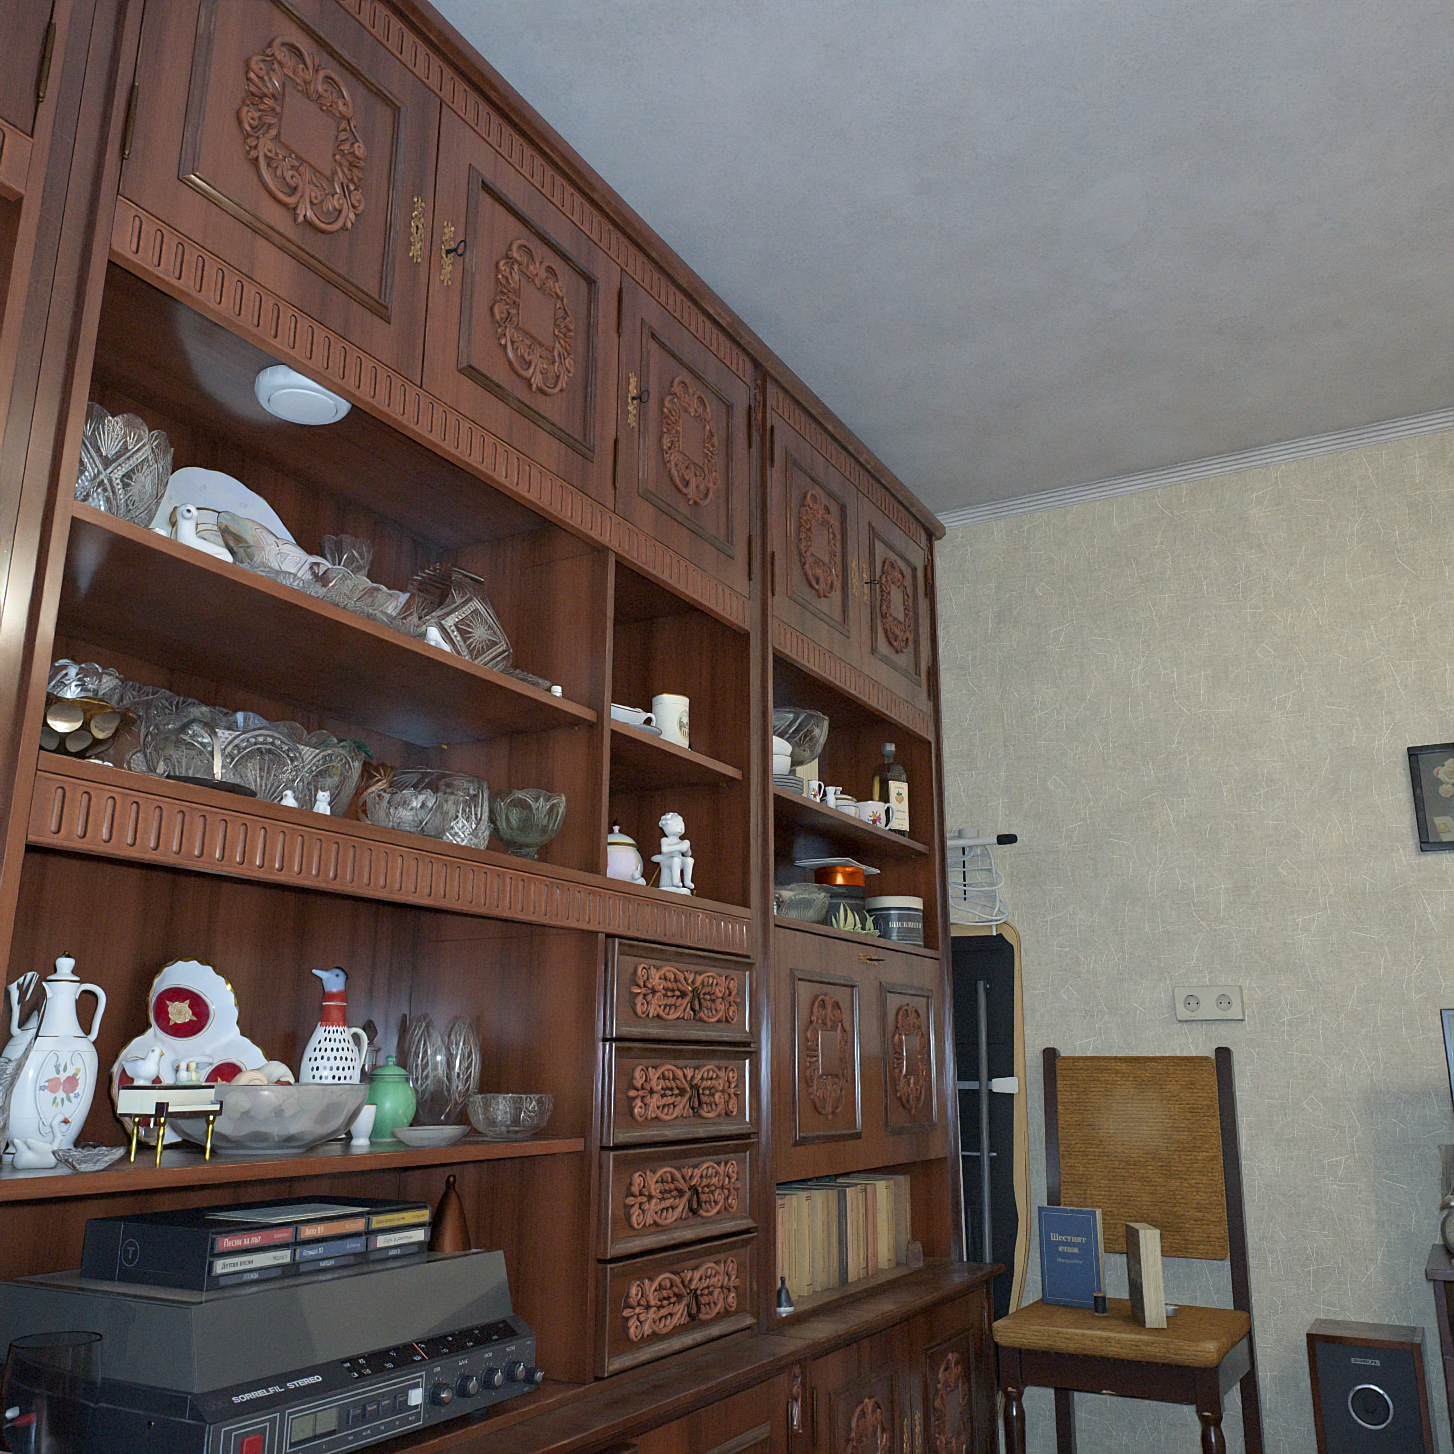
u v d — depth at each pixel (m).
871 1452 2.325
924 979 3.029
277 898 1.852
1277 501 3.273
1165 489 3.421
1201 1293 2.959
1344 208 2.385
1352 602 3.133
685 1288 1.977
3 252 1.231
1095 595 3.449
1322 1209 2.880
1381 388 3.012
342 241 1.612
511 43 2.009
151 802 1.277
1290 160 2.260
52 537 1.218
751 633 2.465
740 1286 2.131
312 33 1.605
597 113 2.155
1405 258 2.530
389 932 2.037
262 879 1.396
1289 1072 2.973
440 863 1.630
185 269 1.394
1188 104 2.130
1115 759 3.326
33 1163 1.236
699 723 2.471
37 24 1.271
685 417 2.327
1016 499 3.592
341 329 1.592
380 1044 1.991
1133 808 3.276
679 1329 1.961
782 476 2.677
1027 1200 3.138
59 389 1.255
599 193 2.138
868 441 3.276
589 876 1.906
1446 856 2.917
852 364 2.919
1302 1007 2.989
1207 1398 2.462
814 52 2.024
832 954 2.606
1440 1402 2.699
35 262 1.249
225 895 1.774
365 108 1.681
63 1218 1.519
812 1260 2.538
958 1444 2.682
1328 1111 2.917
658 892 2.065
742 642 2.465
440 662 1.706
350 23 1.675
